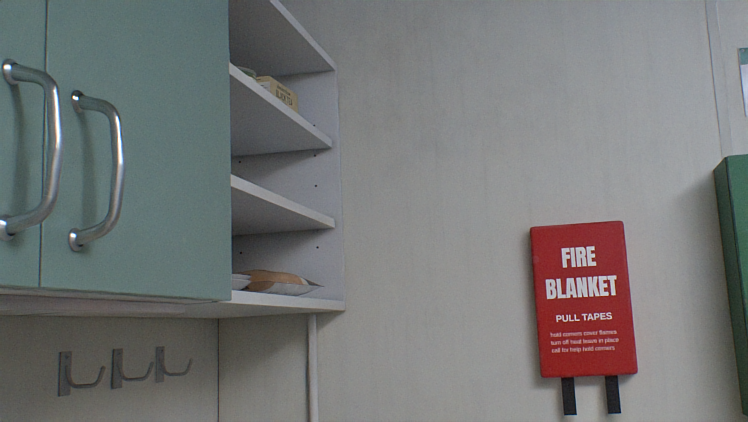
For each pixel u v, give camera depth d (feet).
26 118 2.342
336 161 5.747
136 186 2.893
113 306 3.000
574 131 5.612
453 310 5.531
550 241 5.378
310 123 5.307
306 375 5.604
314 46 5.396
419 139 5.764
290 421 5.568
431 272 5.595
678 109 5.534
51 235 2.406
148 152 2.995
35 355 3.829
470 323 5.500
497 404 5.388
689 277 5.344
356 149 5.820
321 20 6.022
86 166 2.607
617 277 5.278
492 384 5.413
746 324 4.804
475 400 5.412
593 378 5.327
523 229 5.552
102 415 4.313
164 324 5.016
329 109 5.819
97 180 2.660
